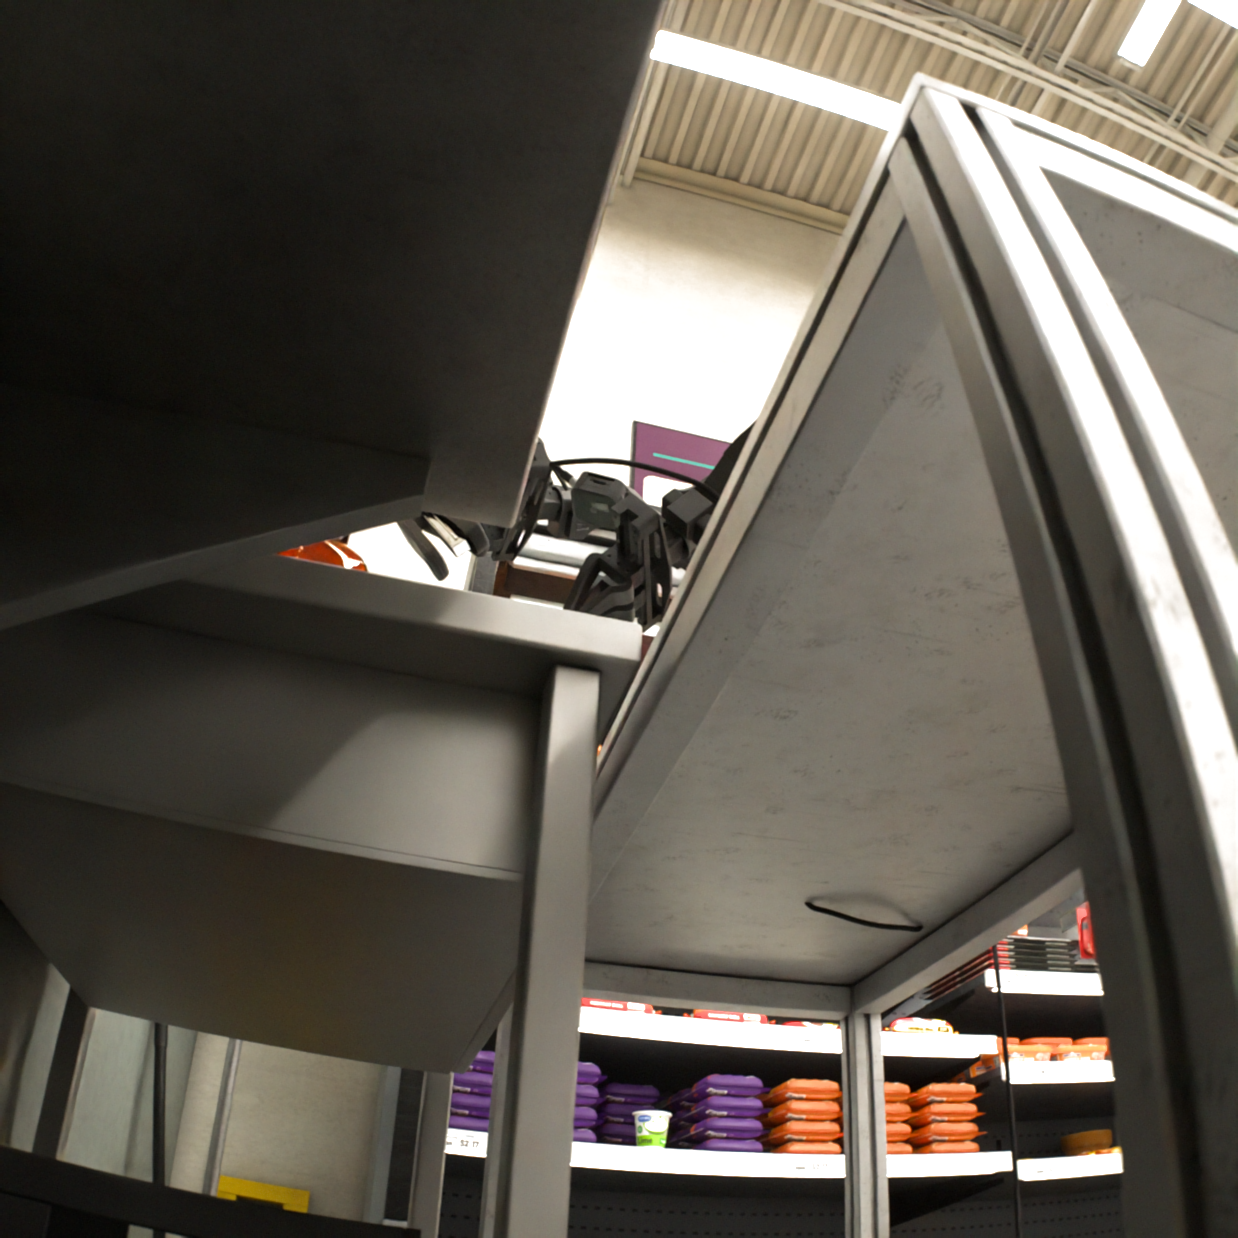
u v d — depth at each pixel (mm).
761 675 674
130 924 759
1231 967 146
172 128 432
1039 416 244
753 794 810
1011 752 742
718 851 902
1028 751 740
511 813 641
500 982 790
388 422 587
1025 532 244
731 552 528
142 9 380
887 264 377
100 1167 1378
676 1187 1977
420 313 522
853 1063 1160
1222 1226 129
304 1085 2224
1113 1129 2474
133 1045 1571
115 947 821
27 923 800
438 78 414
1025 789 789
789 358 475
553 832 588
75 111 420
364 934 716
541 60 406
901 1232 2198
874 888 961
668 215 4912
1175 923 163
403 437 596
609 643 663
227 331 534
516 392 564
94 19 381
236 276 504
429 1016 896
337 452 595
